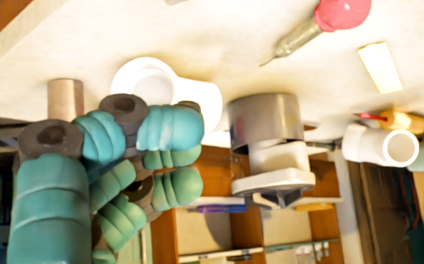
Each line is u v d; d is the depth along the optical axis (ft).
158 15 0.975
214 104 1.316
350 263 11.063
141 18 0.980
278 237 9.759
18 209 0.272
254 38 1.135
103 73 1.260
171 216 6.688
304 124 2.013
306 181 1.479
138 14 0.962
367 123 2.198
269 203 1.550
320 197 9.698
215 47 1.164
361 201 11.240
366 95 1.726
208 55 1.210
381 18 1.095
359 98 1.757
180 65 1.258
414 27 1.164
